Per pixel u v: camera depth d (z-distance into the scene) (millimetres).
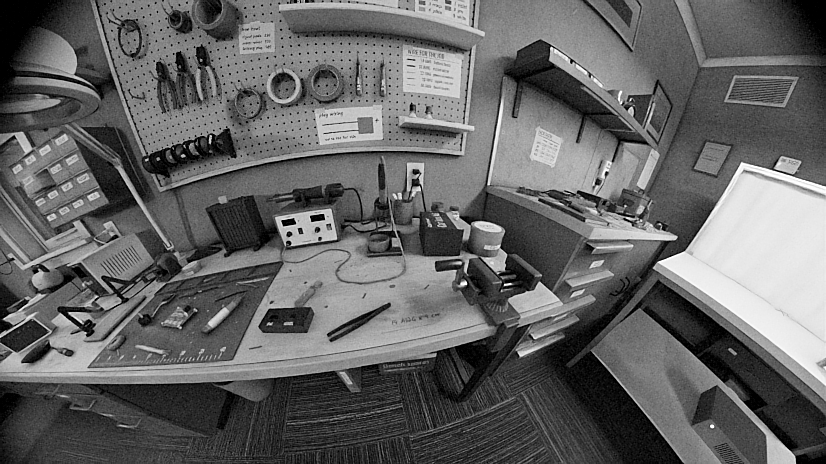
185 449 410
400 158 599
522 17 318
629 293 1132
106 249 221
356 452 610
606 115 497
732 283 410
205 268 392
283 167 492
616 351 776
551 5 280
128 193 248
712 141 501
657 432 531
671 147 803
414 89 440
